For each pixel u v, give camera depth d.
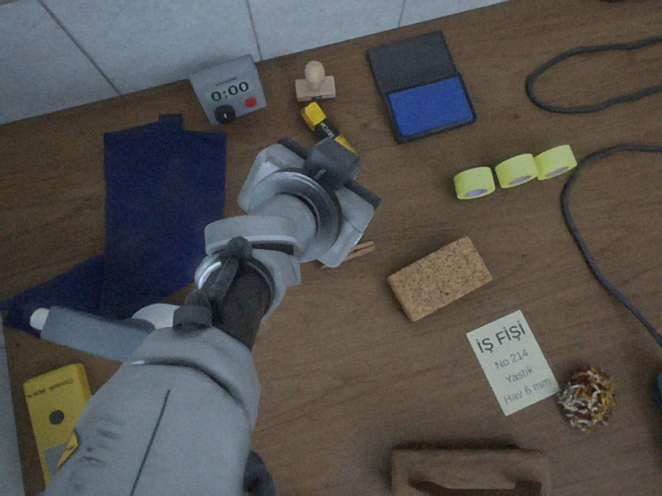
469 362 0.540
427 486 0.456
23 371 0.539
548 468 0.476
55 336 0.332
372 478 0.516
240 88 0.552
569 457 0.519
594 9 0.630
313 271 0.561
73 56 0.519
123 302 0.540
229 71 0.528
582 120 0.598
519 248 0.566
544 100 0.604
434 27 0.626
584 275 0.559
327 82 0.592
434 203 0.577
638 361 0.539
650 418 0.527
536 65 0.614
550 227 0.571
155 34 0.520
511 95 0.606
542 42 0.620
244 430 0.126
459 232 0.570
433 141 0.593
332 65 0.615
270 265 0.222
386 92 0.591
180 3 0.486
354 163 0.326
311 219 0.298
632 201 0.577
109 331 0.326
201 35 0.541
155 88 0.609
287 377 0.537
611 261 0.562
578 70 0.612
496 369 0.537
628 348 0.542
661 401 0.520
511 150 0.591
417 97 0.590
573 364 0.539
